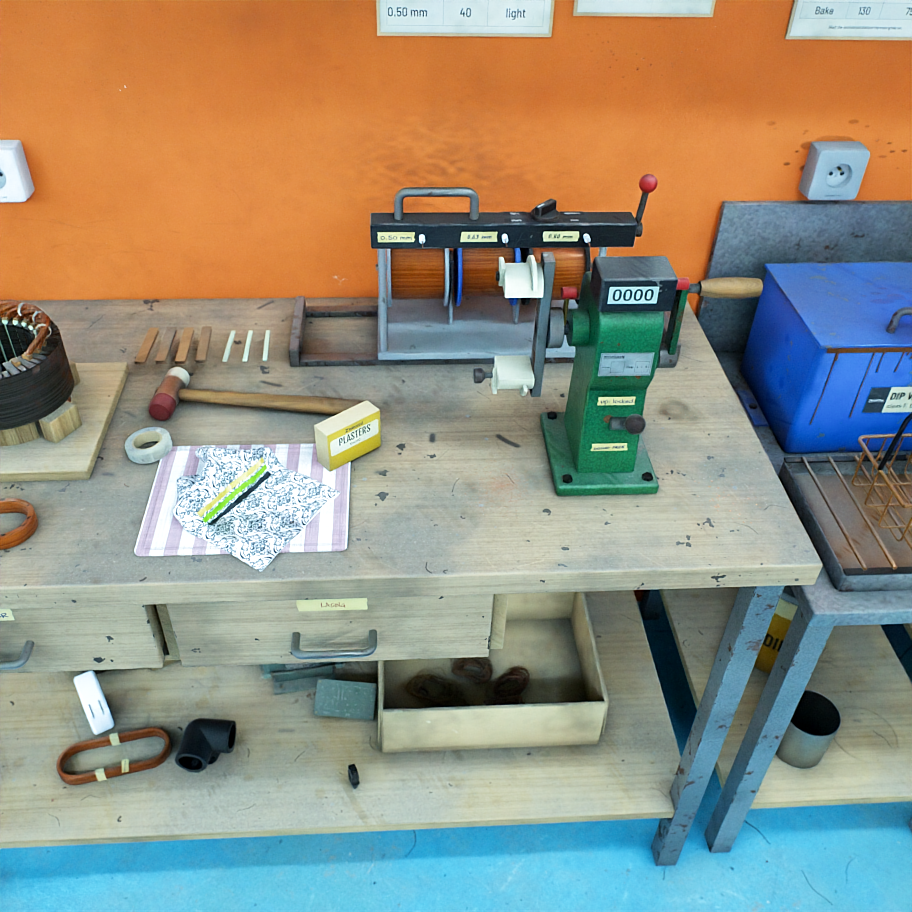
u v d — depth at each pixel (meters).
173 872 1.671
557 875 1.685
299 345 1.438
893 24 1.367
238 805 1.564
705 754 1.458
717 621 1.932
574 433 1.234
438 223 1.183
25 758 1.623
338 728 1.686
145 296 1.592
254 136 1.423
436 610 1.166
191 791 1.582
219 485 1.163
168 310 1.560
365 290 1.611
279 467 1.236
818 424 1.450
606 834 1.748
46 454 1.231
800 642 1.317
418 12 1.315
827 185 1.486
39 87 1.356
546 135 1.450
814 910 1.647
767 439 1.518
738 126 1.460
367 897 1.645
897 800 1.640
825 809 1.799
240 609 1.142
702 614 1.946
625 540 1.156
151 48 1.331
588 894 1.659
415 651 1.218
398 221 1.184
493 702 1.723
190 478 1.217
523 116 1.428
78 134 1.404
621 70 1.392
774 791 1.631
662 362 1.168
